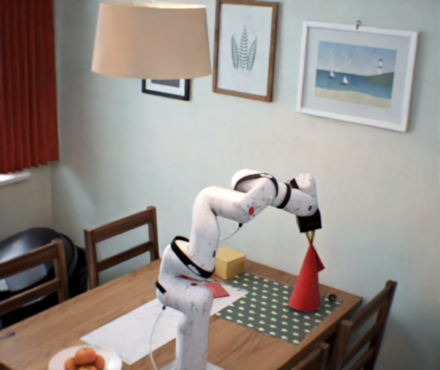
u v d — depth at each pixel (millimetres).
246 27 2636
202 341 1916
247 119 2744
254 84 2676
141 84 3027
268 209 2783
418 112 2305
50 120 3411
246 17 2625
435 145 2295
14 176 3354
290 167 2672
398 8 2262
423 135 2313
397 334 2549
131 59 1733
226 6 2670
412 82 2284
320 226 2321
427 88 2266
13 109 3197
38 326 2234
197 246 1859
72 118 3389
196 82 2859
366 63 2370
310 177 2211
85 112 3320
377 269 2540
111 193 3337
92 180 3402
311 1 2452
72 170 3479
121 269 3422
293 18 2513
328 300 2542
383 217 2476
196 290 1874
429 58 2238
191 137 2944
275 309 2451
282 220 2753
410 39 2254
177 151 3011
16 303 2396
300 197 2092
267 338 2248
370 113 2406
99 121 3273
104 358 2033
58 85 3398
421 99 2288
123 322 2294
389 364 2600
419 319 2479
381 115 2382
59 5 3264
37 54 3232
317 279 2436
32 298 2457
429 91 2264
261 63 2633
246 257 2911
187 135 2955
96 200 3418
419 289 2452
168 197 3109
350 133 2480
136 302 2446
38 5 3154
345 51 2408
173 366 2035
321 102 2515
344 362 2135
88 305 2401
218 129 2845
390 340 2573
